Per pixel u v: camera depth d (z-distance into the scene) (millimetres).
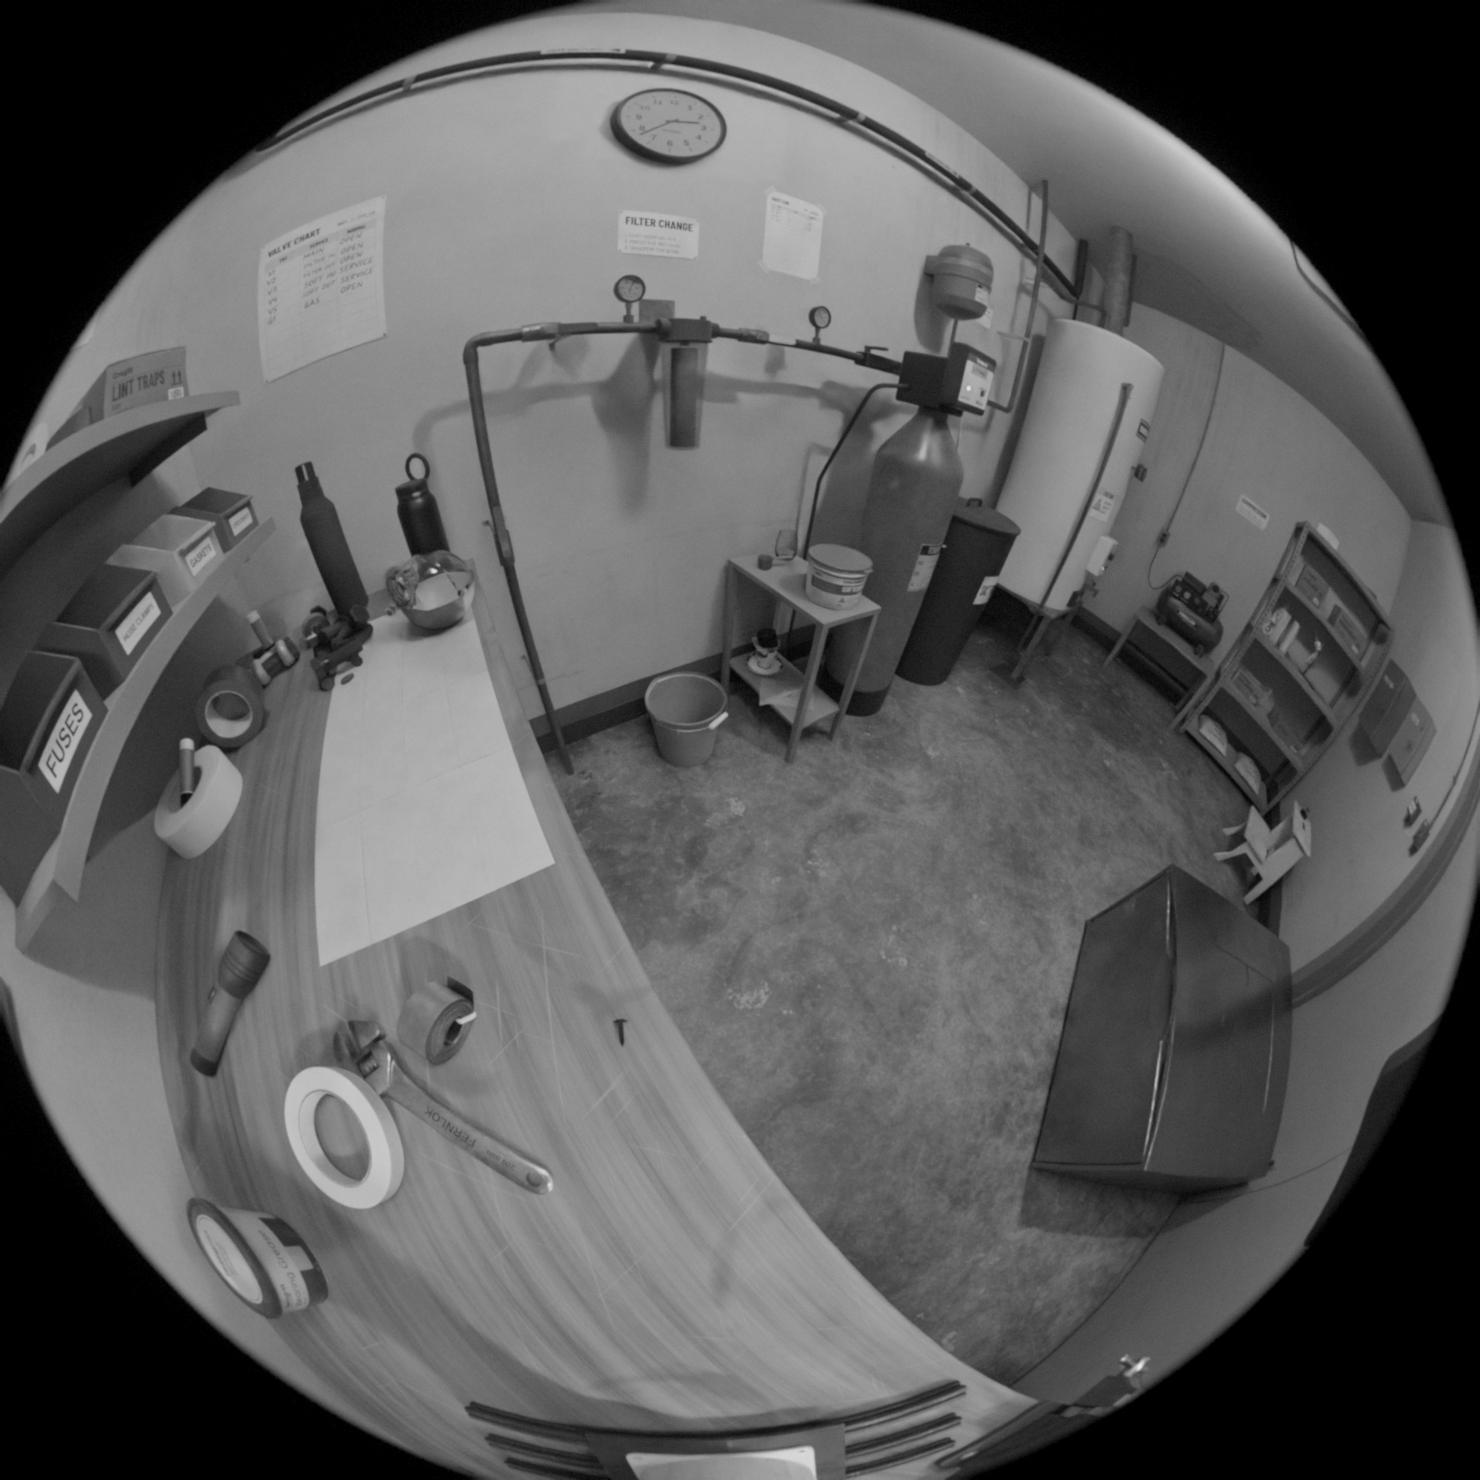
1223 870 1257
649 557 1259
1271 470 806
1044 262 776
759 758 1611
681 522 1229
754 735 1691
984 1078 862
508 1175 179
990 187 472
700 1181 197
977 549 1415
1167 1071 465
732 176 447
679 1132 220
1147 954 744
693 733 1393
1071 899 1229
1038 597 1839
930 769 1620
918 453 1016
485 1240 144
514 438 802
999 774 1623
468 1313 90
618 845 1331
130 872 183
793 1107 847
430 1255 120
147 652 162
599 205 433
